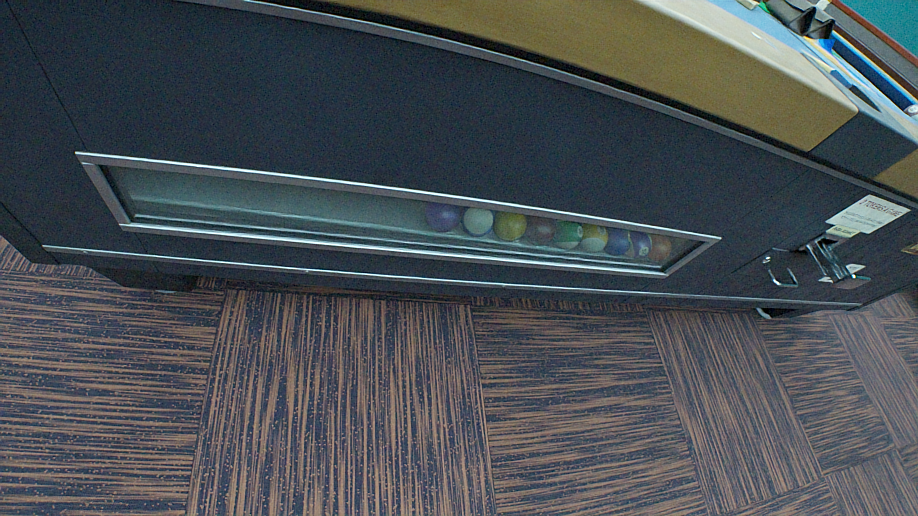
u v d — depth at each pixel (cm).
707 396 108.5
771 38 40.8
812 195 54.8
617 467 88.3
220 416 70.1
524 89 36.1
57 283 72.1
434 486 75.1
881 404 134.2
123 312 73.9
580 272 70.3
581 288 76.3
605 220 55.9
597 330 109.7
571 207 53.0
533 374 96.0
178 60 29.7
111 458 60.0
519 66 33.6
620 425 94.9
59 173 38.3
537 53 30.9
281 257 57.7
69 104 31.4
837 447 113.4
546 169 46.1
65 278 73.2
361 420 78.2
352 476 71.7
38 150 35.2
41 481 54.4
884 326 169.8
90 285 74.3
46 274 72.1
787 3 93.6
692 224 59.4
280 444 70.9
